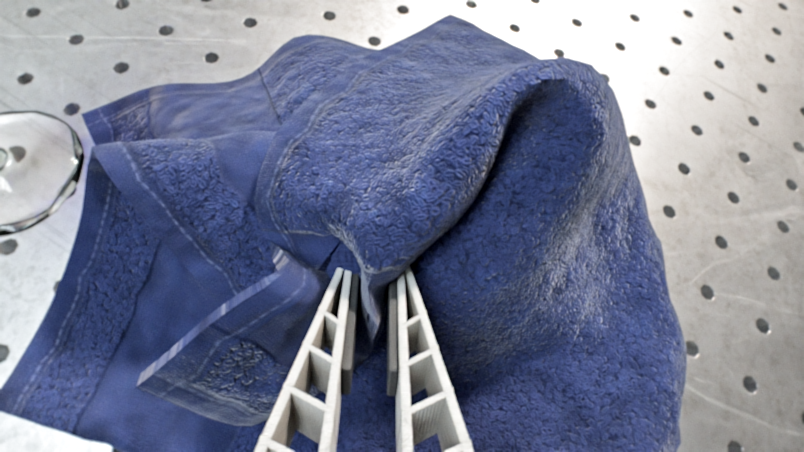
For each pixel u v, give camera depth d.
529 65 0.091
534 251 0.109
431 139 0.095
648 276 0.135
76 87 0.160
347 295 0.094
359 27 0.188
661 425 0.114
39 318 0.129
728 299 0.161
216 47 0.175
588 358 0.127
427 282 0.111
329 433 0.066
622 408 0.119
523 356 0.130
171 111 0.141
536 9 0.207
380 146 0.104
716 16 0.224
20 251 0.135
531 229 0.106
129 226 0.124
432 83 0.127
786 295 0.165
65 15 0.171
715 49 0.214
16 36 0.165
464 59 0.149
